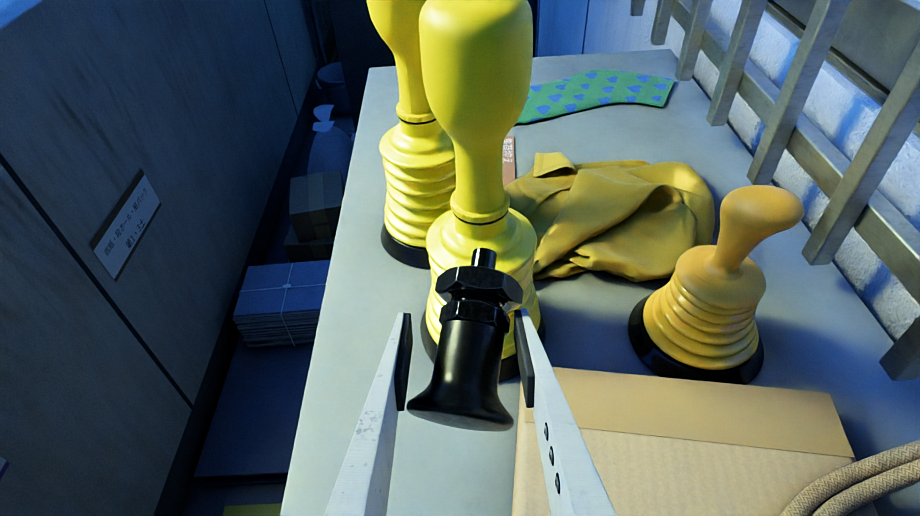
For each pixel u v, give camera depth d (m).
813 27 0.396
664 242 0.458
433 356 0.401
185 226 1.419
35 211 0.923
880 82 0.444
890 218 0.361
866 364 0.383
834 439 0.319
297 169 2.383
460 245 0.334
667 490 0.304
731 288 0.340
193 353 1.424
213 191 1.592
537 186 0.523
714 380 0.369
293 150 2.384
